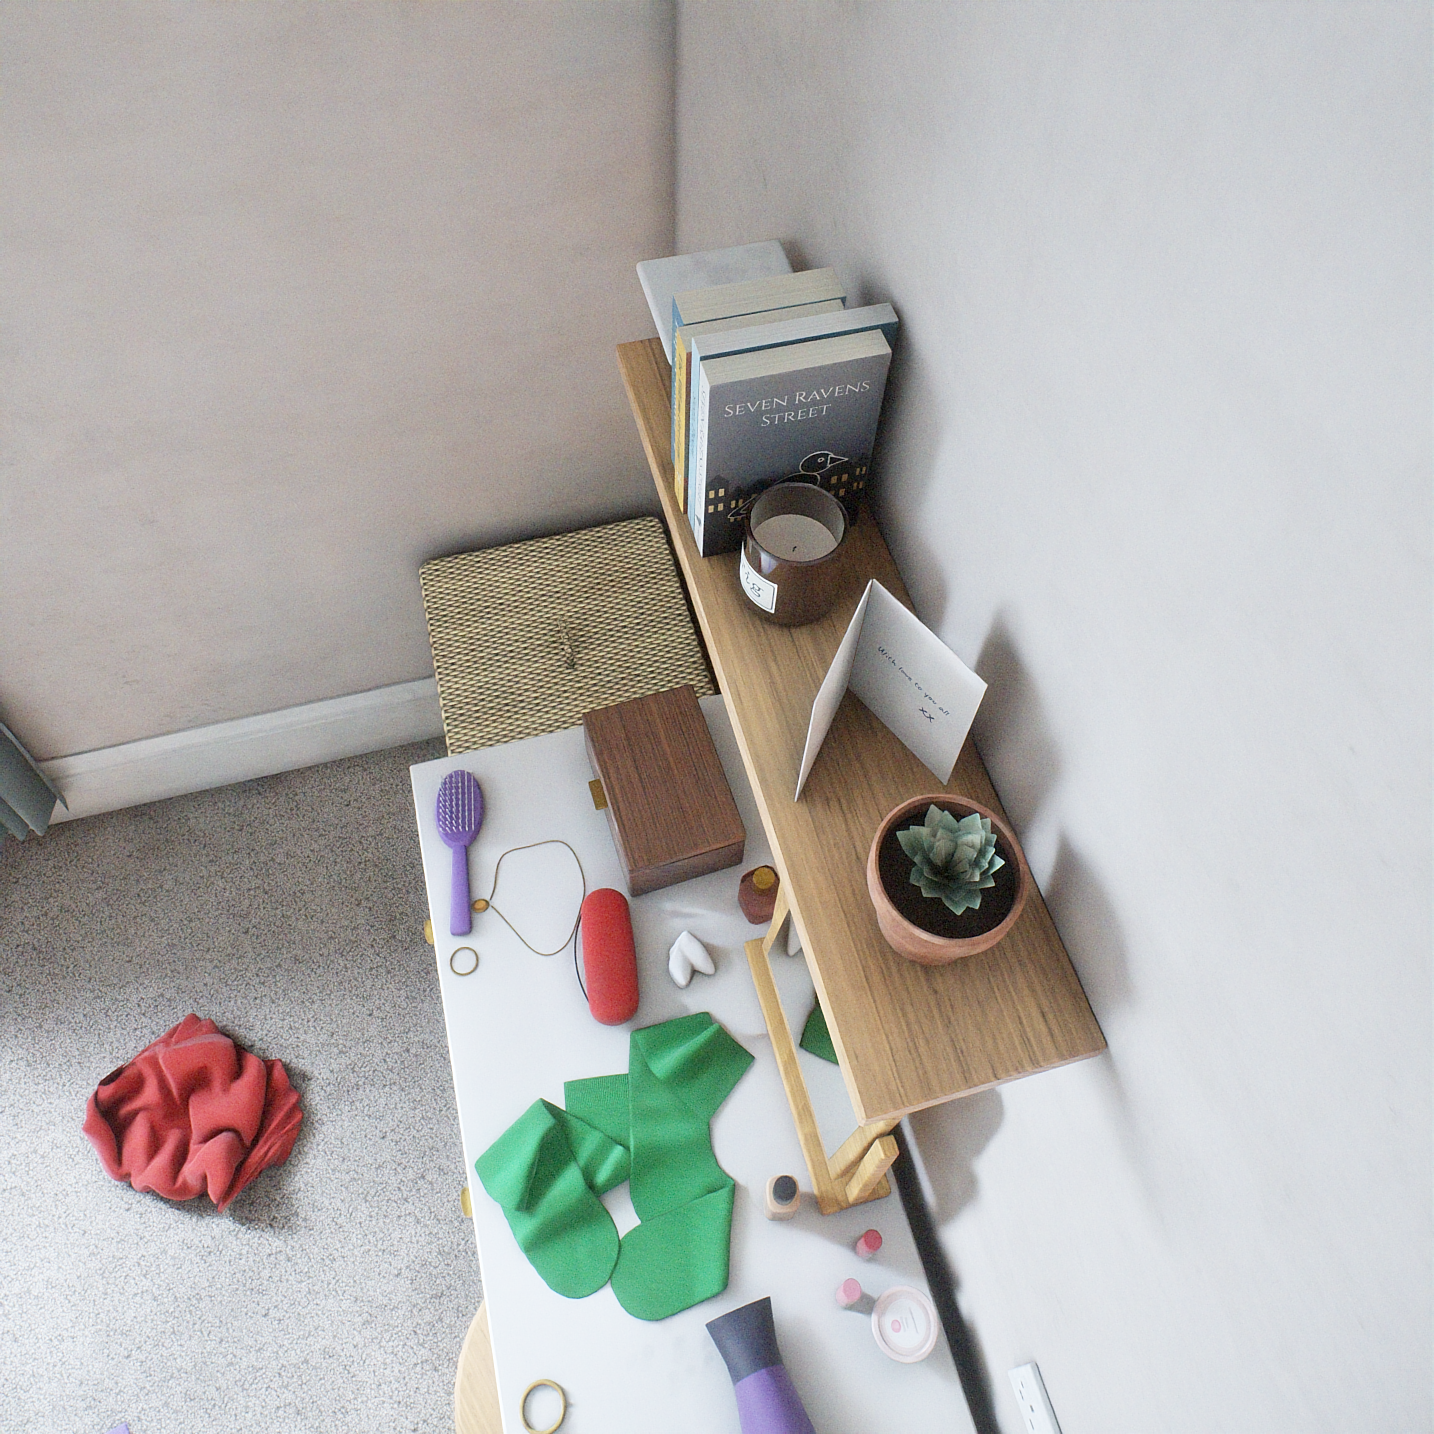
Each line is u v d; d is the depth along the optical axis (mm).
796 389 914
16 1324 1906
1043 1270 1038
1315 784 554
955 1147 1222
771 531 1006
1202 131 542
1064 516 738
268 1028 2175
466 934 1539
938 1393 1270
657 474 1108
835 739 953
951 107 779
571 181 1579
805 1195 1375
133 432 1708
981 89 735
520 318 1735
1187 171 558
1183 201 565
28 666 2038
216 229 1495
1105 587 706
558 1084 1438
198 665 2159
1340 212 471
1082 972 842
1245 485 561
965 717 857
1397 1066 536
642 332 1820
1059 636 776
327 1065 2141
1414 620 475
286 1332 1908
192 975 2226
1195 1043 708
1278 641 560
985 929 790
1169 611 645
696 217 1537
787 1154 1400
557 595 2027
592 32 1426
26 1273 1946
